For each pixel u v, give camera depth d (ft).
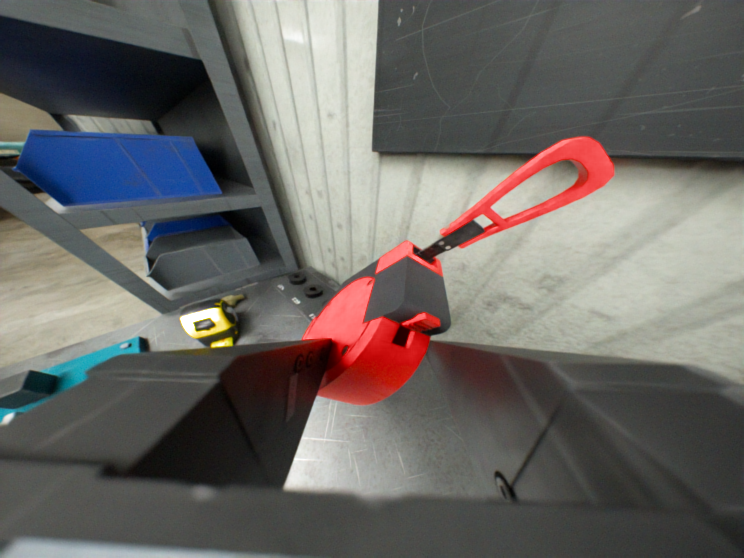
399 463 0.699
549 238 0.537
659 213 0.392
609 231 0.452
